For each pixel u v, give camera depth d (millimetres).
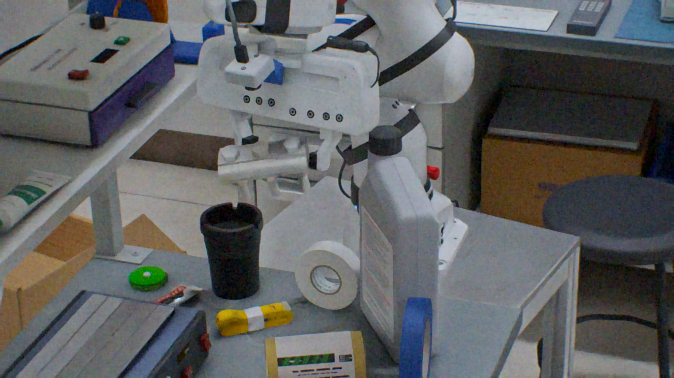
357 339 1813
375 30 2179
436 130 3114
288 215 2501
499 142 3301
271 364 1793
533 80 3663
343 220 2482
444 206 2366
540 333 3351
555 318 2465
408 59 2132
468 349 1907
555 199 2844
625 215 2776
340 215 2497
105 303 1863
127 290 2053
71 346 1782
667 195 2840
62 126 1630
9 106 1643
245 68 1481
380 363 1885
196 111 4030
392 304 1847
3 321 3048
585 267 3594
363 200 1890
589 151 3246
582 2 2981
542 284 2304
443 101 2164
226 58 1575
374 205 1848
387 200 1815
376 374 1864
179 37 1912
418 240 1807
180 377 1820
